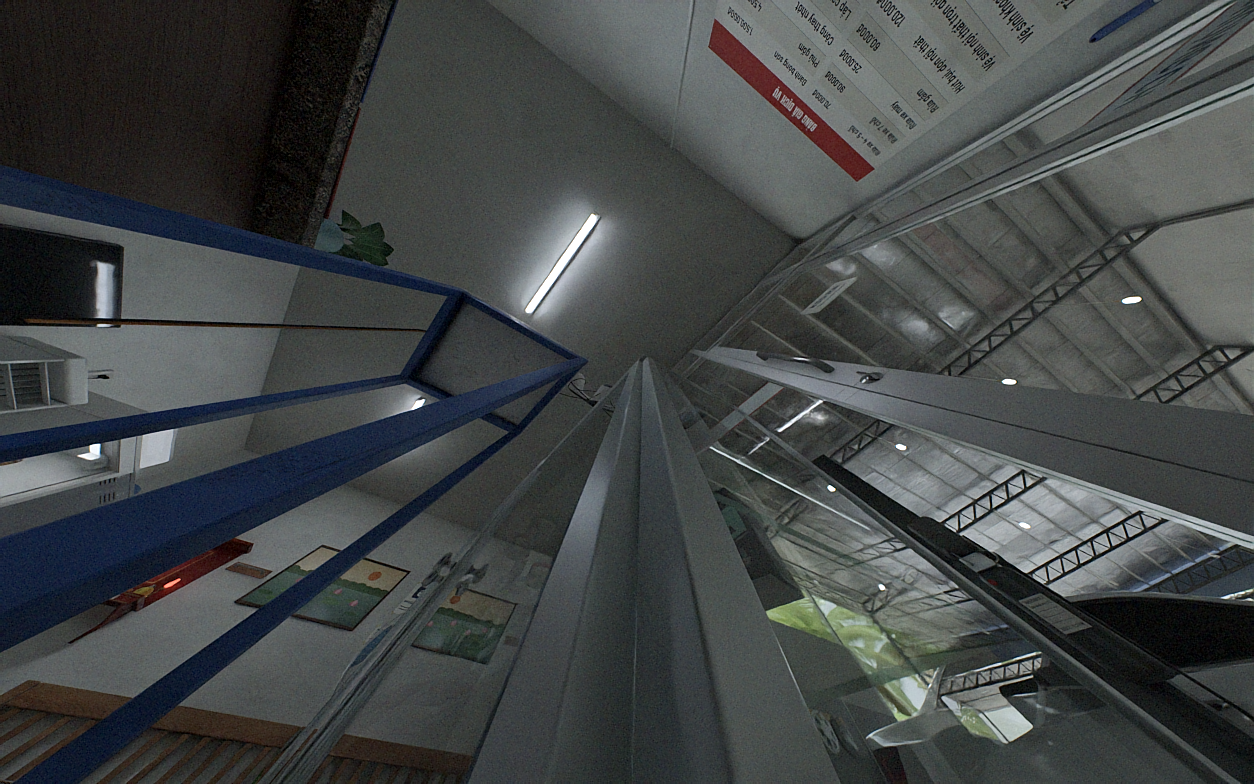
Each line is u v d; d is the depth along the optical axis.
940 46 0.764
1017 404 0.312
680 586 0.057
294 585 0.251
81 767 0.150
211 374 2.106
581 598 0.062
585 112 1.649
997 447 0.295
